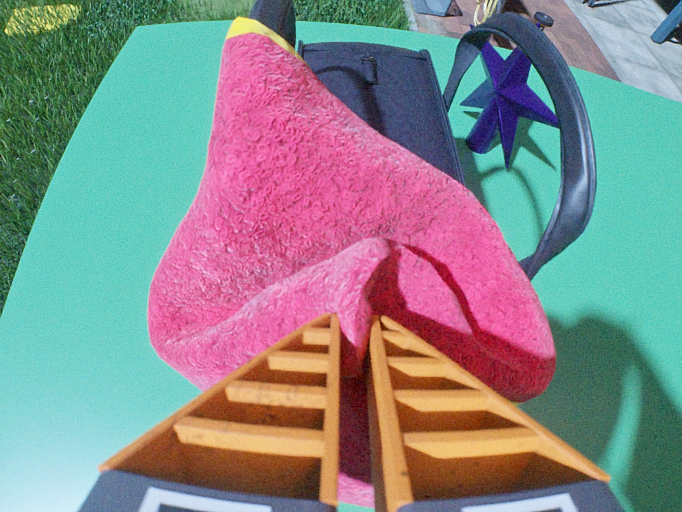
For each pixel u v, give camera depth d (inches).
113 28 66.69
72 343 13.06
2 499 10.26
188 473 2.57
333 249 5.54
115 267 14.75
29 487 10.50
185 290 5.54
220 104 4.39
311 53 10.64
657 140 23.59
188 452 2.48
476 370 5.06
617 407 14.30
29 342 12.73
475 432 2.56
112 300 14.11
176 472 2.46
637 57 90.37
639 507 12.35
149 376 13.04
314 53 10.63
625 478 12.86
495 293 5.84
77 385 12.38
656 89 83.28
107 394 12.46
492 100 17.04
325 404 2.96
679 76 90.49
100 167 16.88
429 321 5.19
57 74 56.33
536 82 23.84
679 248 18.98
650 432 13.84
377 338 3.88
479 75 23.10
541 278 16.80
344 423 4.72
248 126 4.32
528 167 19.83
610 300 16.72
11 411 11.47
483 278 5.95
